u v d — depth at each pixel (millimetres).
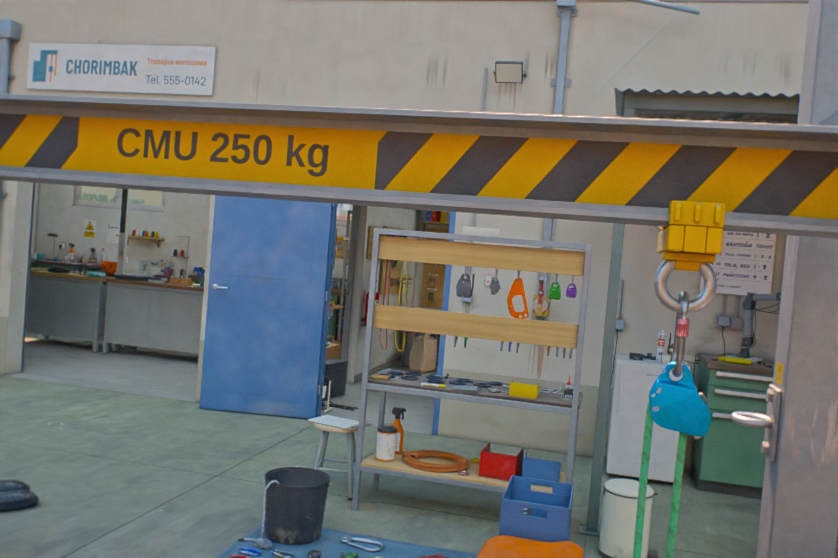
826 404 1269
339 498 4636
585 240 6154
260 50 6782
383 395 4831
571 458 4174
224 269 6643
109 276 9467
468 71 6359
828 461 1269
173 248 11669
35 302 9345
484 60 6328
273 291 6621
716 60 5916
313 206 6581
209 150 1133
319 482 4106
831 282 1266
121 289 9072
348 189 1085
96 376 7749
